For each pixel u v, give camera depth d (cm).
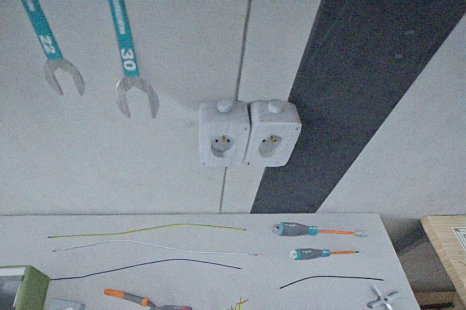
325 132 38.8
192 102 34.4
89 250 52.4
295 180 48.6
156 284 49.1
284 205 55.9
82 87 28.1
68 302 45.3
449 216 60.7
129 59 25.7
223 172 46.7
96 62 29.7
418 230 63.8
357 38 27.8
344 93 33.4
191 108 35.2
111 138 39.4
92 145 40.6
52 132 38.2
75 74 26.9
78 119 36.4
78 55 29.1
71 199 53.0
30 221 55.5
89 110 35.2
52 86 27.9
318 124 37.5
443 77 32.1
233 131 33.1
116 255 51.9
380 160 44.8
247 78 31.7
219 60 29.8
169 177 47.6
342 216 57.6
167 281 49.4
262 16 26.2
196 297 48.0
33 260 51.1
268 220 56.7
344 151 42.3
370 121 37.2
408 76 31.6
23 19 26.0
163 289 48.6
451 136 40.4
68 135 38.8
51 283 48.8
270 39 28.0
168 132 38.6
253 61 30.0
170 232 54.8
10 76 30.9
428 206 58.0
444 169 47.2
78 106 34.6
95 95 33.3
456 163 45.8
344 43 28.2
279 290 48.9
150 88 28.4
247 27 27.4
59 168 44.9
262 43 28.4
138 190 50.8
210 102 34.0
